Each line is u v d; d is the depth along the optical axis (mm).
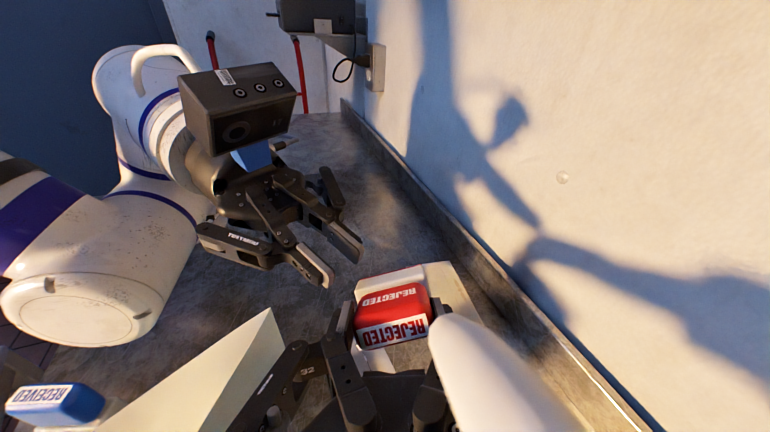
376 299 199
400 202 668
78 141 1322
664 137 234
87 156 1370
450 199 569
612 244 290
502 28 369
